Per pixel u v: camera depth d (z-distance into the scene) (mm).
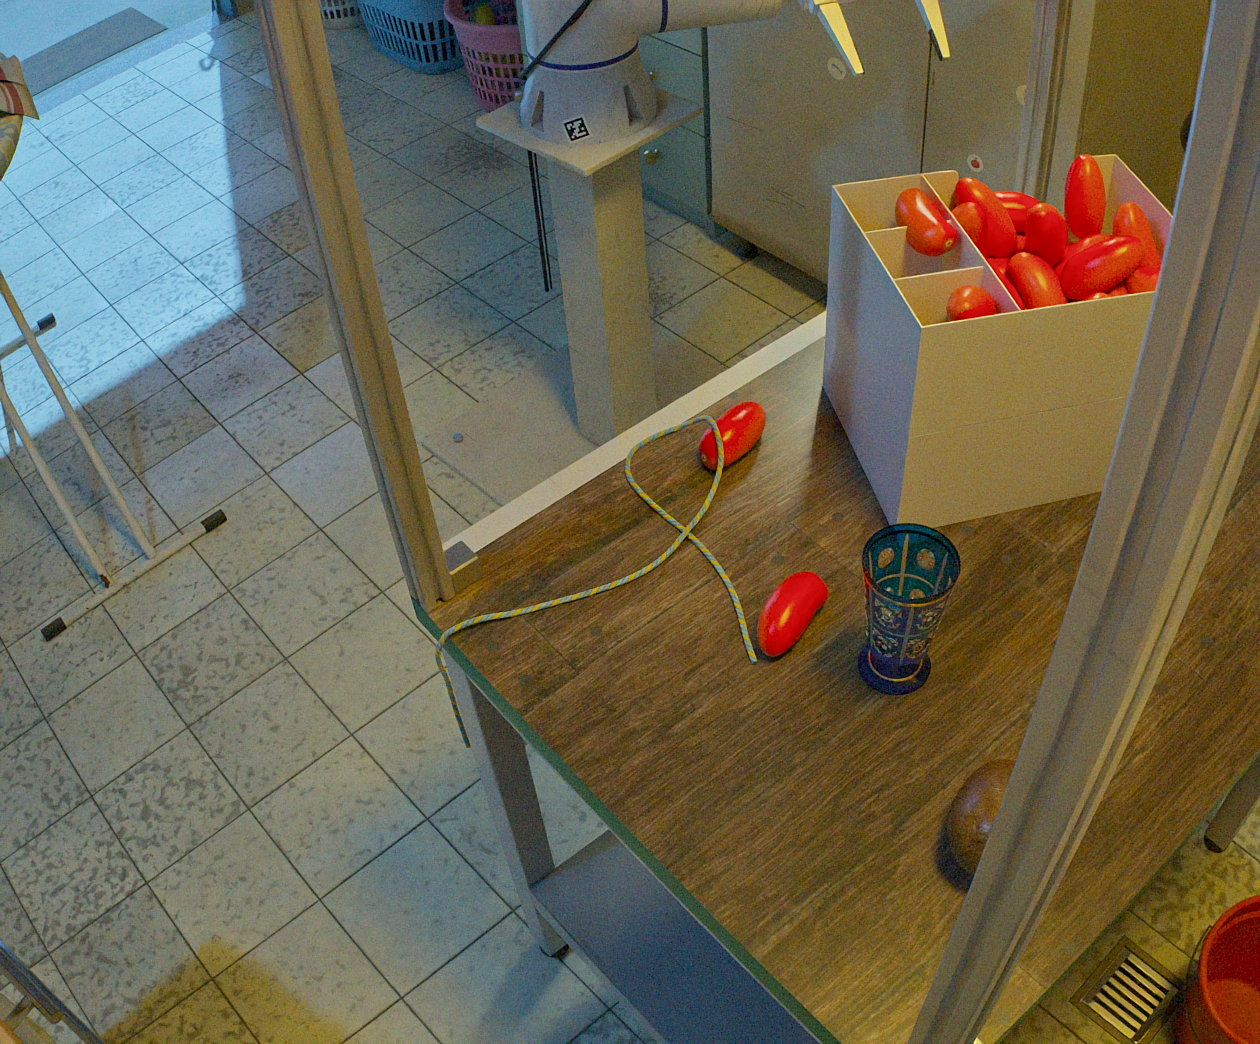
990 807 820
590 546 1091
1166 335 291
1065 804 434
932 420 984
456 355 2427
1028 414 1004
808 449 1157
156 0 3965
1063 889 845
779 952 831
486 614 1046
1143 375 305
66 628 2010
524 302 2527
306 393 2379
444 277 2605
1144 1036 1444
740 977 1323
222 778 1799
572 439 2227
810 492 1120
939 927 834
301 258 2697
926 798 905
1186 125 1534
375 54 3399
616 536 1097
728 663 1000
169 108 3306
